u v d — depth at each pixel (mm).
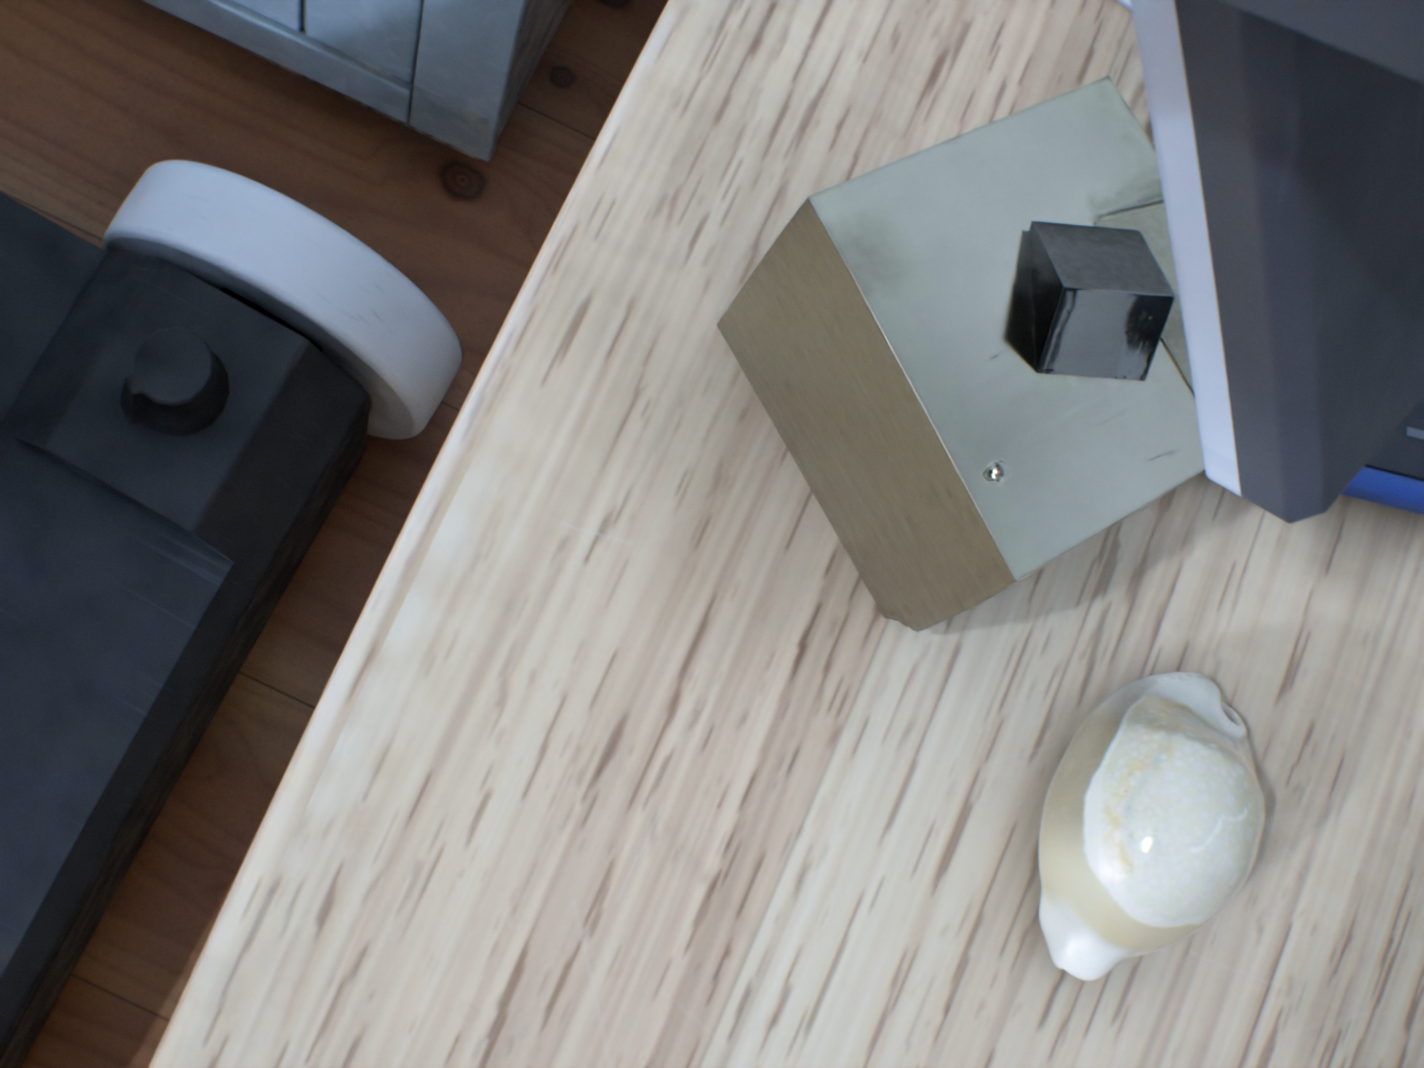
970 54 244
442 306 1101
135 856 941
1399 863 235
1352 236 108
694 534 224
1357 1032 230
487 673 216
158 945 1003
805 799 221
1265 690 236
